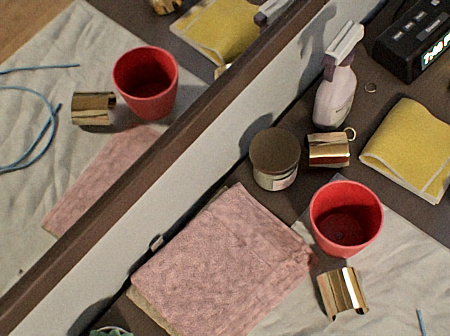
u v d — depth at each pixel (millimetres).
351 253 988
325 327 999
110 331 934
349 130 1144
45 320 893
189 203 1074
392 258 1041
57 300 885
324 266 1040
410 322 997
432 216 1070
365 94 1174
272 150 1038
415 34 1146
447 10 1165
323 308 1012
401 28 1154
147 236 1011
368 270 1034
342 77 1035
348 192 1016
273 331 1000
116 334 931
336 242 1047
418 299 1011
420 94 1170
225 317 979
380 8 1285
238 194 1078
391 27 1158
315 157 1074
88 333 1011
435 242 1050
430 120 1127
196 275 1010
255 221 1047
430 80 1181
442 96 1166
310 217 974
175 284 1005
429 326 993
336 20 1119
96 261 912
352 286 972
